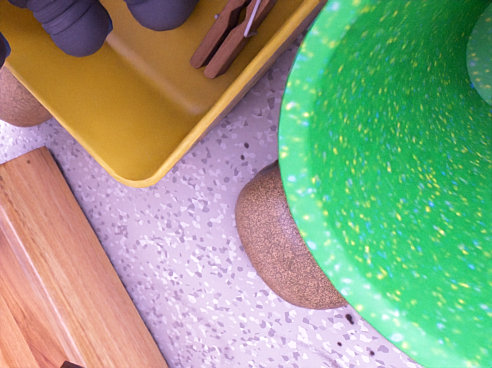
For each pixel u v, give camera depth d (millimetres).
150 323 260
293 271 149
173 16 140
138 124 194
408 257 91
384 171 101
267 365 217
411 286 87
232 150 202
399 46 101
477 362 77
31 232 241
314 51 80
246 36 172
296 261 148
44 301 234
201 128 144
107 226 263
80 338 231
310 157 86
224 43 178
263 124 190
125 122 192
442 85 127
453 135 122
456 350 79
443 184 108
